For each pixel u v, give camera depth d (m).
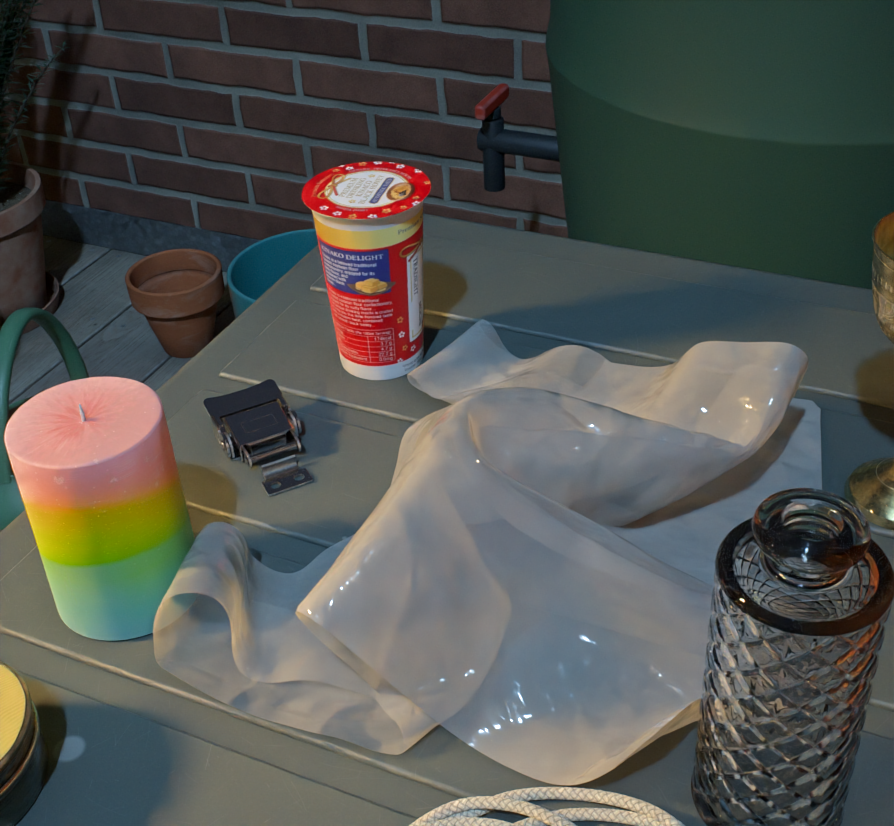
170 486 0.534
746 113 0.917
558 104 1.091
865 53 0.870
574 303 0.771
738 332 0.735
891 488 0.592
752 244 0.984
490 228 0.864
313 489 0.635
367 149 1.735
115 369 1.768
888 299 0.526
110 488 0.506
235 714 0.518
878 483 0.597
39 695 0.530
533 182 1.650
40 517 0.518
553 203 1.655
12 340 1.269
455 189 1.710
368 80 1.671
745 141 0.926
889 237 0.550
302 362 0.732
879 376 0.691
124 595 0.538
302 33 1.674
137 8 1.769
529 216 1.683
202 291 1.701
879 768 0.479
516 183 1.662
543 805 0.473
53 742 0.509
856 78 0.881
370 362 0.704
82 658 0.548
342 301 0.684
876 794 0.469
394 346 0.699
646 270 0.806
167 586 0.549
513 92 1.587
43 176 2.045
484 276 0.804
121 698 0.531
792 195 0.944
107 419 0.521
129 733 0.511
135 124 1.894
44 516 0.515
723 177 0.956
